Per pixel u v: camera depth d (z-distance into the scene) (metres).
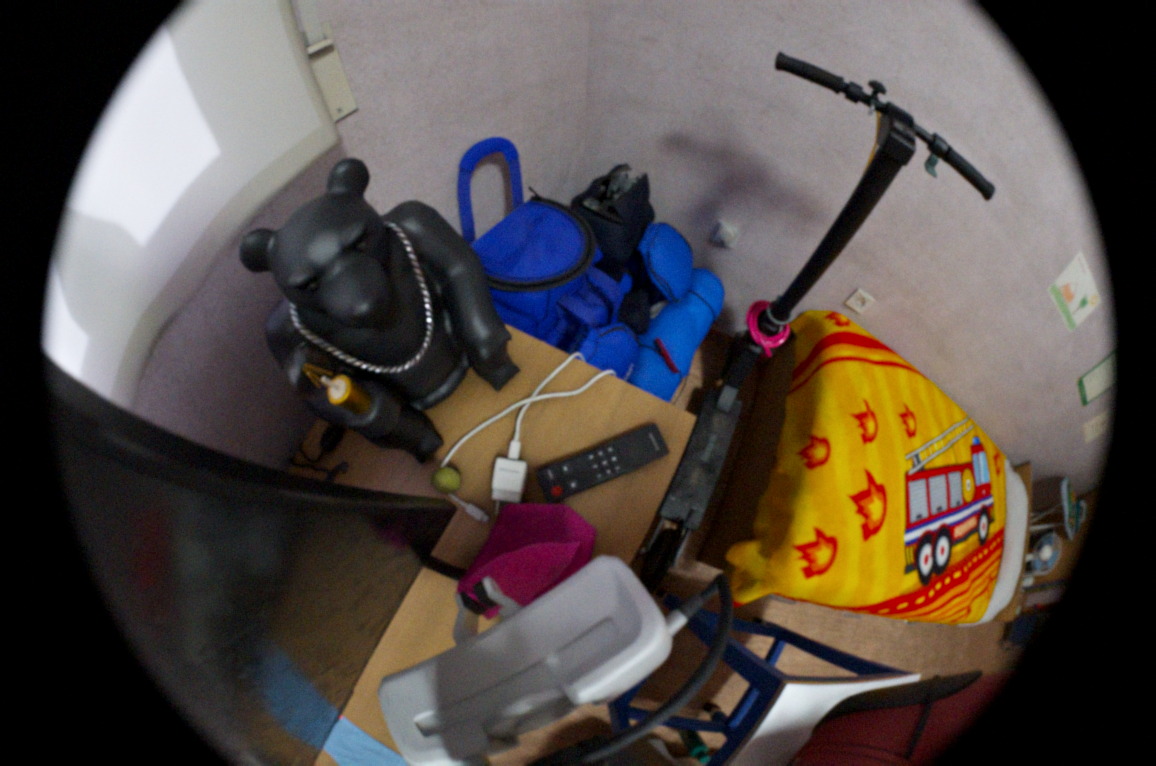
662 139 0.720
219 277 0.192
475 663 0.120
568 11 0.412
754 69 0.433
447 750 0.065
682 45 0.461
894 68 0.215
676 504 0.904
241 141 0.118
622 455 0.368
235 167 0.128
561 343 0.665
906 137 0.186
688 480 0.935
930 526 0.457
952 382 0.647
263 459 0.323
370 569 0.165
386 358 0.287
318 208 0.159
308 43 0.126
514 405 0.403
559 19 0.415
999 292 0.327
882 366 0.696
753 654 0.343
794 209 0.679
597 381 0.430
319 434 0.377
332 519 0.118
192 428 0.190
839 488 0.549
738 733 0.197
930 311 0.577
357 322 0.185
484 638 0.135
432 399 0.389
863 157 0.441
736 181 0.716
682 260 0.850
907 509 0.490
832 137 0.457
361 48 0.192
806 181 0.594
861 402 0.628
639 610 0.129
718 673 0.699
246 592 0.060
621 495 0.361
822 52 0.303
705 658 0.084
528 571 0.256
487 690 0.105
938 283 0.502
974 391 0.574
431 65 0.297
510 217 0.555
